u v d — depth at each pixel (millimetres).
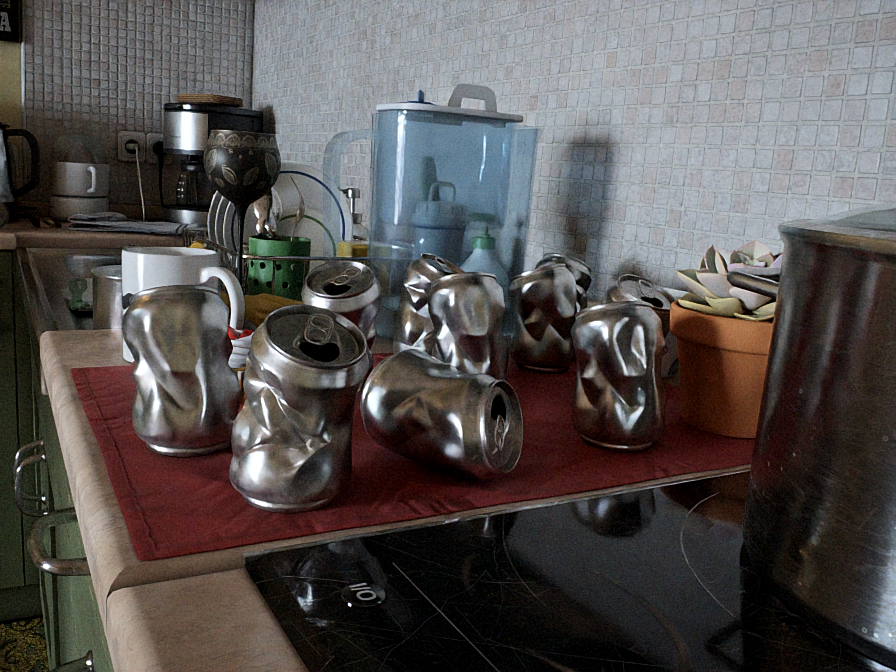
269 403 408
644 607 340
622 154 949
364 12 1579
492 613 327
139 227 1792
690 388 615
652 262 912
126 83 2105
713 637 320
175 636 304
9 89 1981
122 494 425
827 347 324
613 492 466
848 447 313
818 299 330
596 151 991
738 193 804
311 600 327
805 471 334
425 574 356
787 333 355
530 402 660
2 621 1822
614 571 371
